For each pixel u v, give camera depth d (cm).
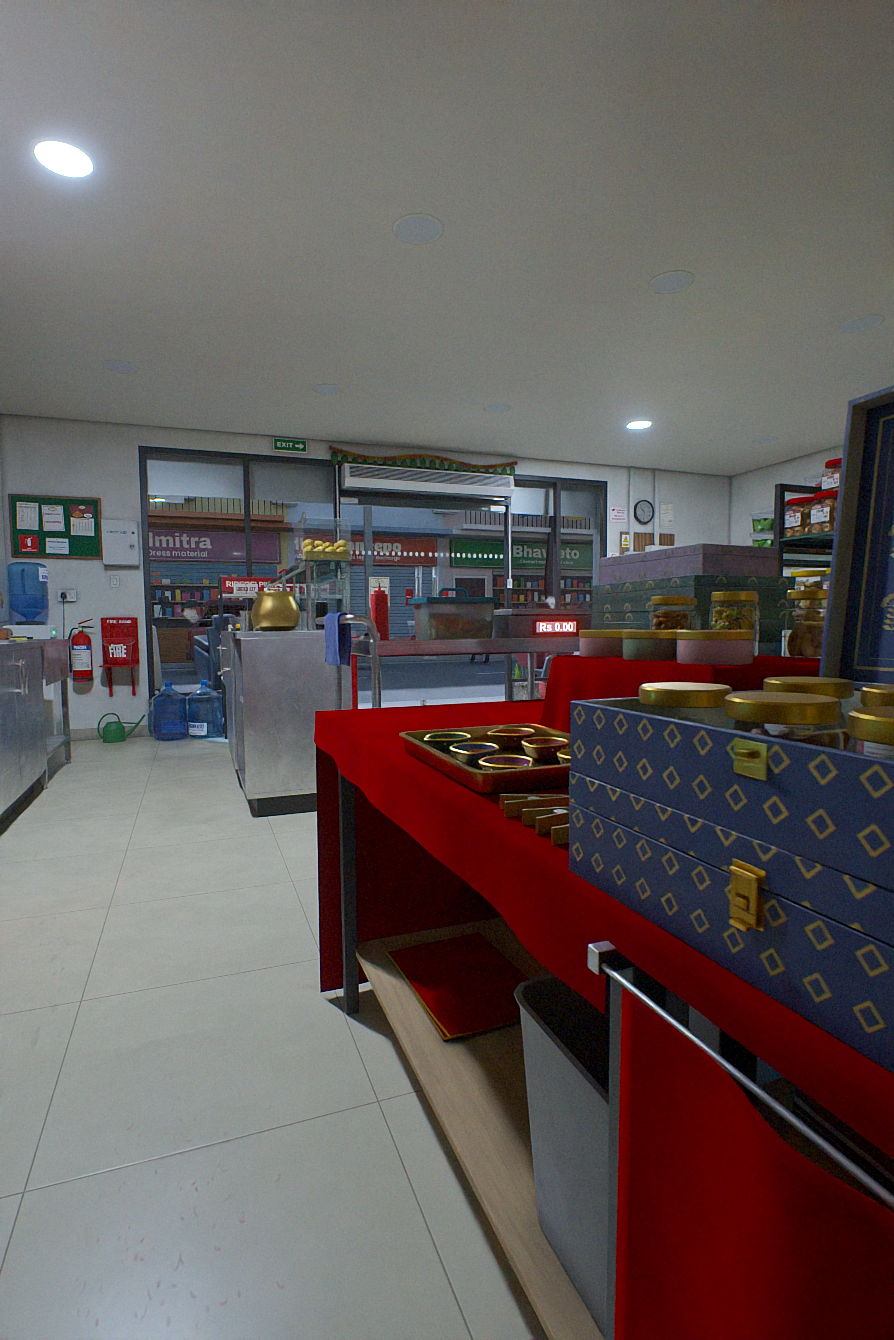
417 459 634.3
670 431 586.3
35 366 424.2
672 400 504.6
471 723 132.2
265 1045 145.4
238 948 189.9
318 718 150.8
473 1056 116.4
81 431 534.9
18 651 327.4
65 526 533.7
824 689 50.4
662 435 598.6
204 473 590.6
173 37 187.9
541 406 516.3
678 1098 37.4
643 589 150.3
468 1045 119.5
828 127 224.9
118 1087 132.1
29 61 194.7
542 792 77.1
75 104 211.6
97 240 287.2
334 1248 97.1
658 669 91.7
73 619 542.1
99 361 418.2
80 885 237.6
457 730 106.1
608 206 268.3
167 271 313.6
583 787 50.1
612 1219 53.9
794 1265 28.5
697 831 38.8
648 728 42.8
